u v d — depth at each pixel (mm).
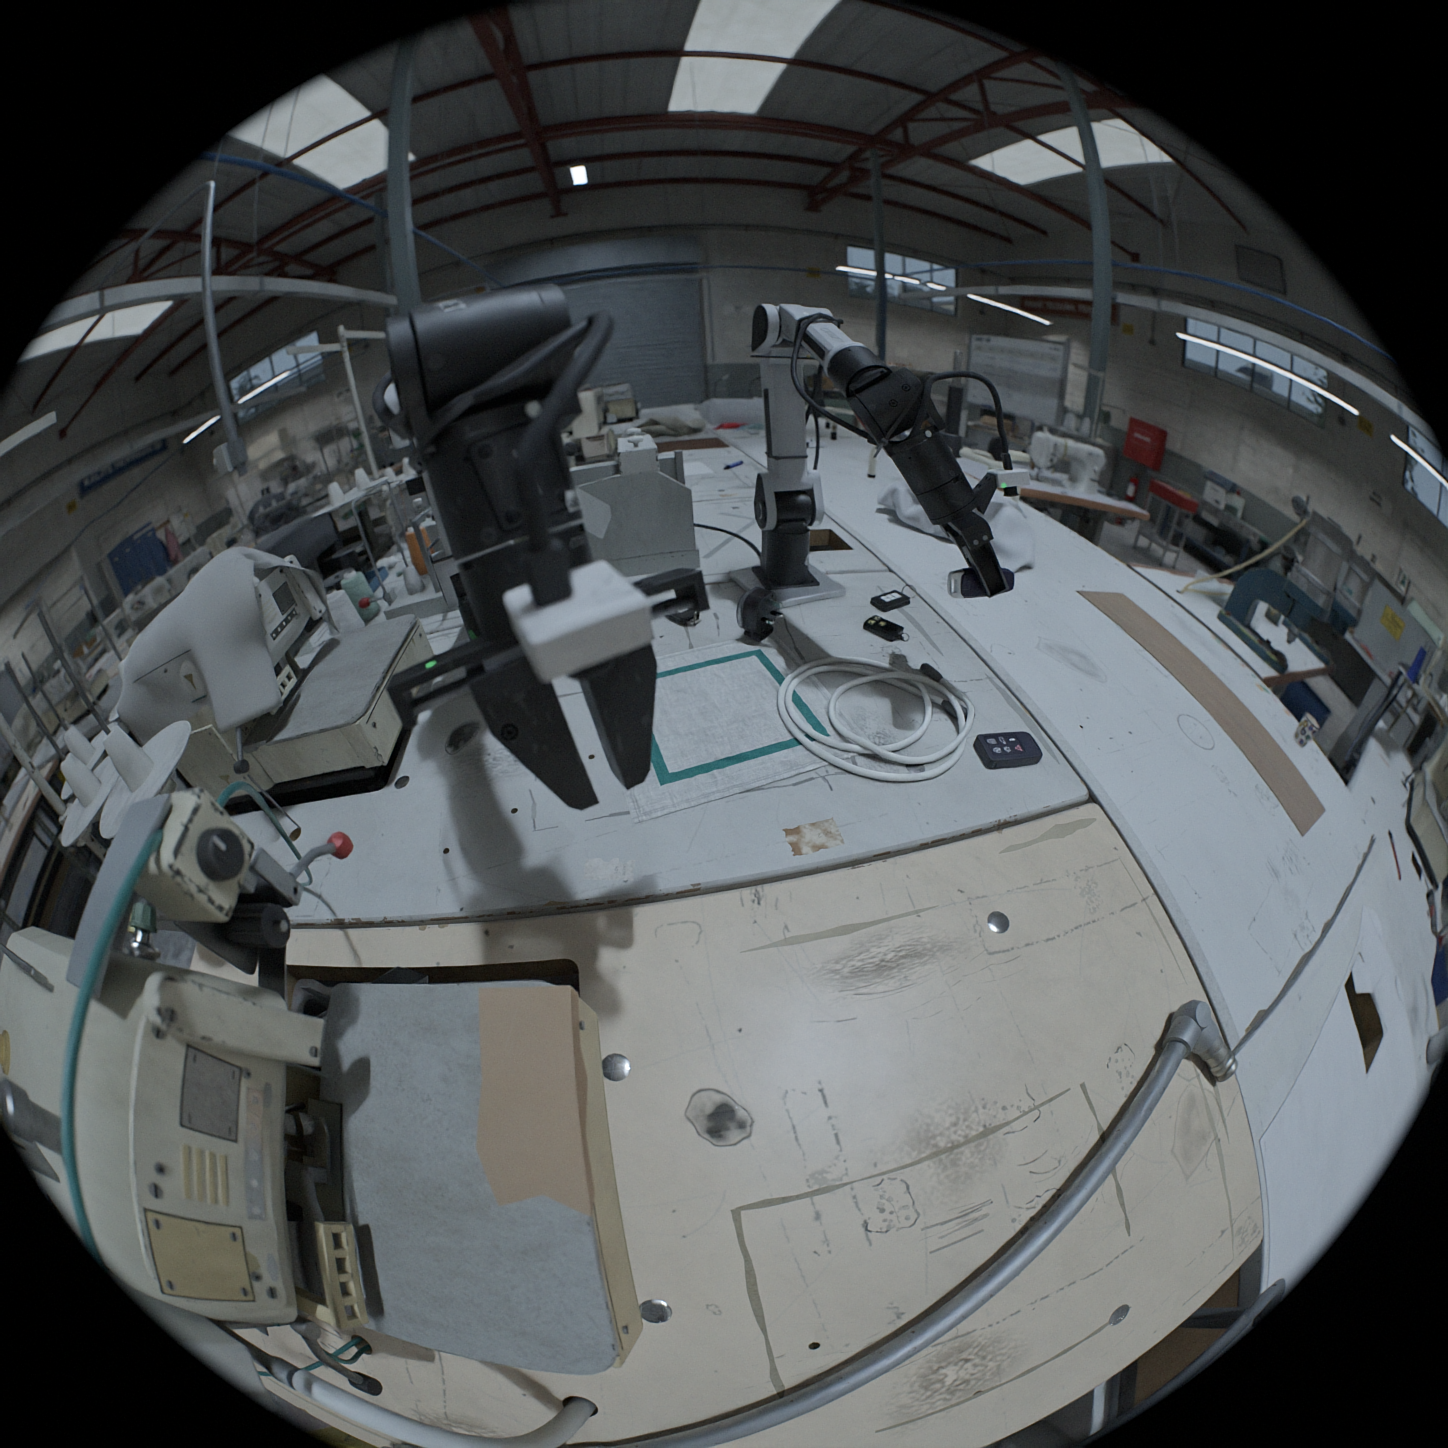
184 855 107
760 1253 192
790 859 409
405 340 105
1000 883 372
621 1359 93
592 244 3999
